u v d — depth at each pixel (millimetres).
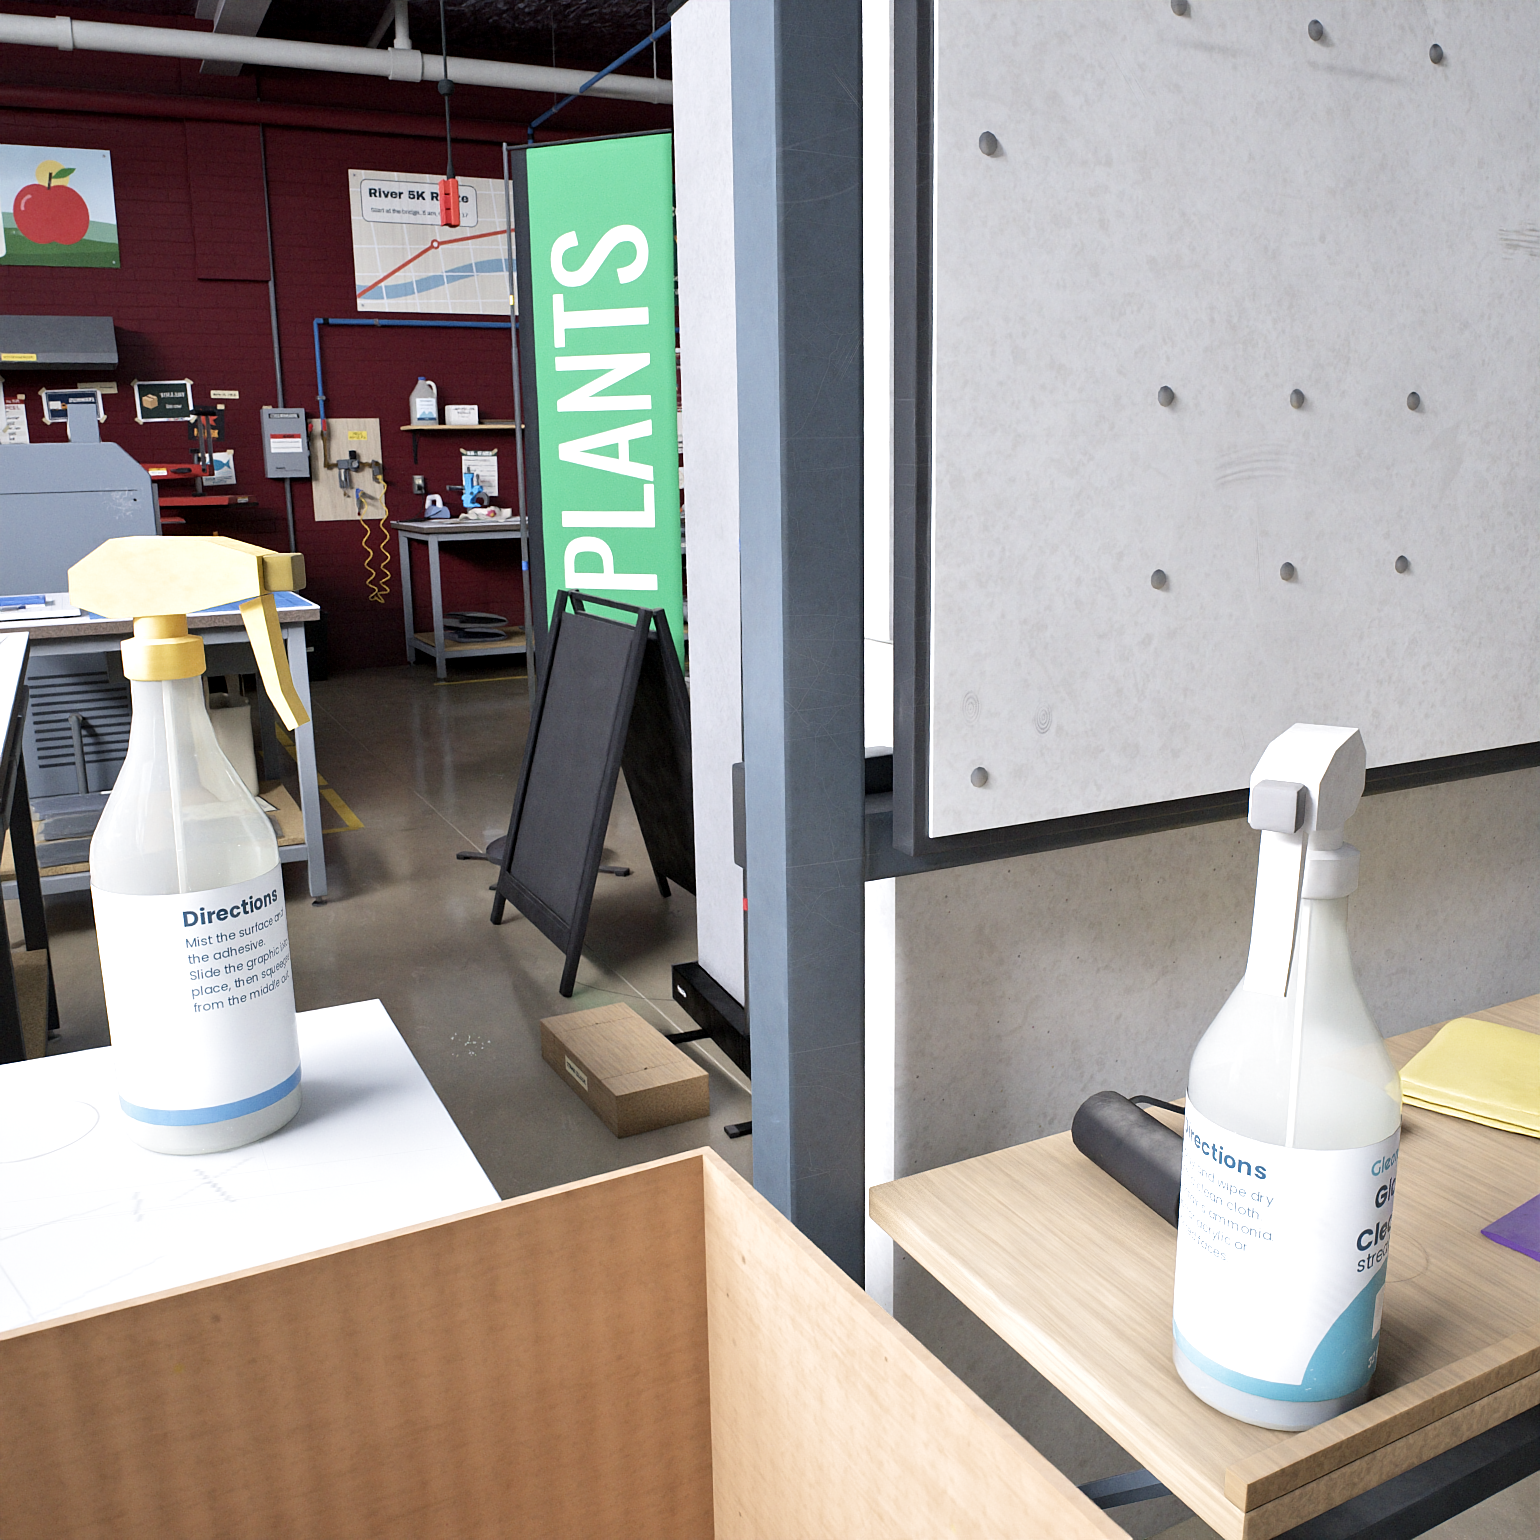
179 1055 661
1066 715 768
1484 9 815
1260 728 838
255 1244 598
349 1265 287
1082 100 699
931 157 670
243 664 4163
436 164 8296
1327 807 529
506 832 4755
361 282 8220
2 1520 261
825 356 689
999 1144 921
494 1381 308
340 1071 771
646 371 3879
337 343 8236
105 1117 717
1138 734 795
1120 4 699
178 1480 276
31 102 7163
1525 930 1144
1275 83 753
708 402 2797
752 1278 308
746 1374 317
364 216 8157
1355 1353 581
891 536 808
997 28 670
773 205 664
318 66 6894
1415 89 801
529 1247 307
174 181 7679
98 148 7479
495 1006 3228
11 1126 708
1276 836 526
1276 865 526
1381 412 836
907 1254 903
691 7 2670
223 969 662
